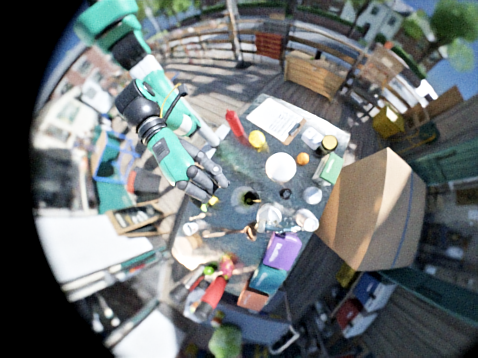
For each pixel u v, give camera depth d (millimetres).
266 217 356
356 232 608
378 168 701
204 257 361
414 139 1279
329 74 1428
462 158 306
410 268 466
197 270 280
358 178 915
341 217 875
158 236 749
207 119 1470
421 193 635
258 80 1844
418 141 1178
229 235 434
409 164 912
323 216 1197
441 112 920
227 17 902
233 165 536
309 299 913
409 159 1304
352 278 1076
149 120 90
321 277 1066
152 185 881
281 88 1844
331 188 579
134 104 59
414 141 1272
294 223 503
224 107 1571
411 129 1391
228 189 499
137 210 519
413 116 1394
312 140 581
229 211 470
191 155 149
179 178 120
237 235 442
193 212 427
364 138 1815
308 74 1597
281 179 486
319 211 536
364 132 1859
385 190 565
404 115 1601
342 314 491
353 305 523
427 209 1565
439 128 767
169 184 1090
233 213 471
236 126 495
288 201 530
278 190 538
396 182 600
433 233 1016
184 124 256
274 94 1775
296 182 561
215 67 1877
